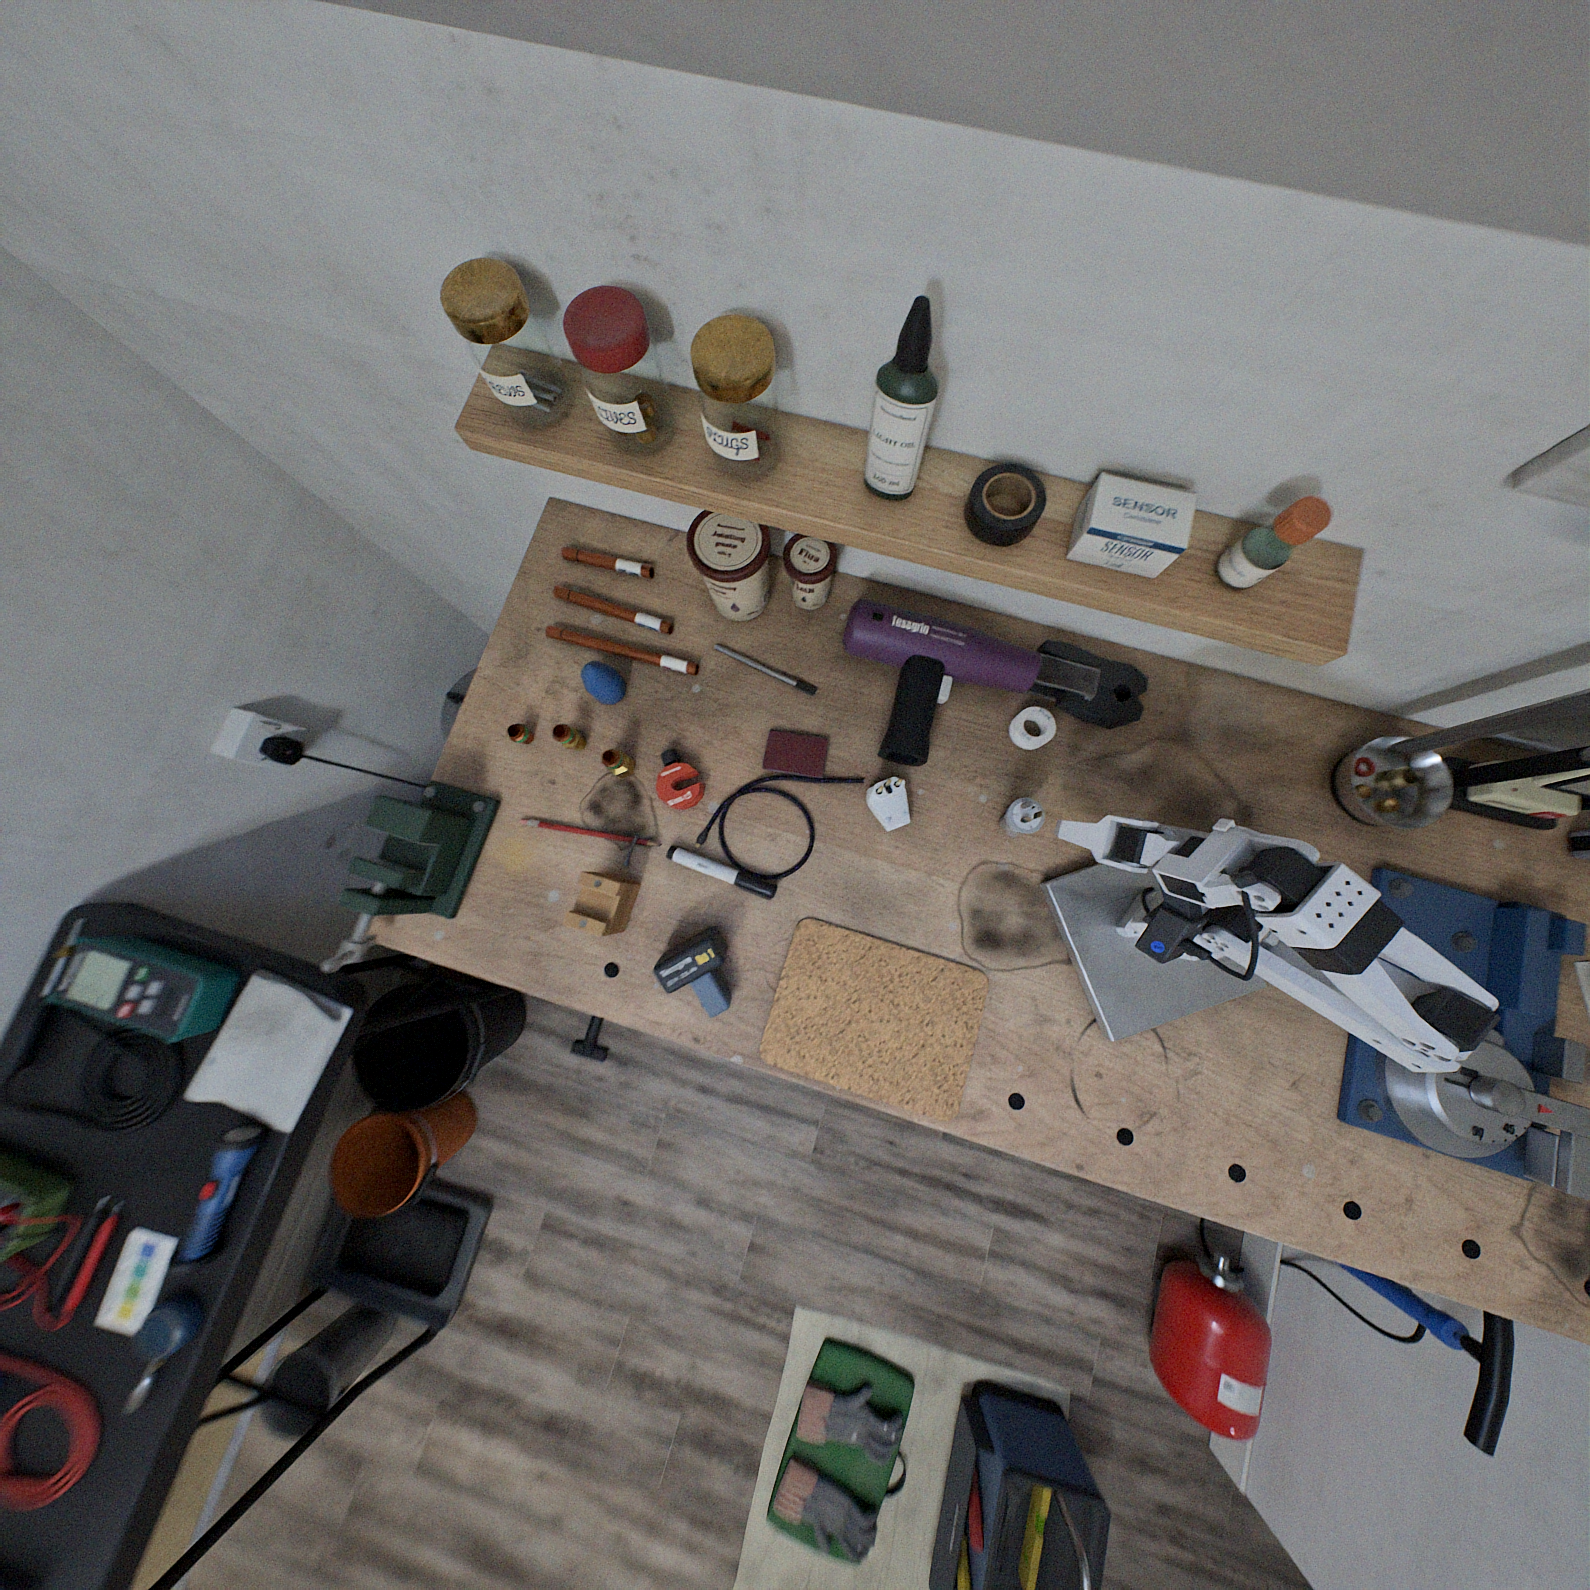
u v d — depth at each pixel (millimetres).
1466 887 532
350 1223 1248
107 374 585
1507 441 302
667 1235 1264
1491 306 252
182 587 697
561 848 563
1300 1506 982
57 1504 569
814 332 357
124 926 665
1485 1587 749
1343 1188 493
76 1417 576
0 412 526
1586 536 338
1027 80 204
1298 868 311
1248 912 319
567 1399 1216
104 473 604
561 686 592
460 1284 1214
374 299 435
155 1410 580
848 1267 1243
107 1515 566
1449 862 536
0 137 394
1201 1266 1131
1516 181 196
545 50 263
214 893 841
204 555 710
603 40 245
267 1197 616
